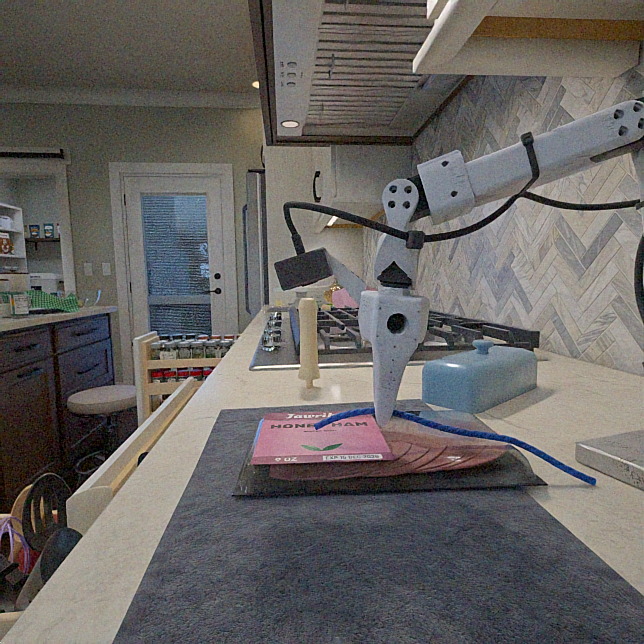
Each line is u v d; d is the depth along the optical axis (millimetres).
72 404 1949
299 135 1525
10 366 1748
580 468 323
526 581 199
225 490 289
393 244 281
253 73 3365
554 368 676
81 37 2855
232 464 330
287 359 746
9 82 3477
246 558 218
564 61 593
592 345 704
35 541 523
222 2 2515
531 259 869
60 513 561
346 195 1648
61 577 213
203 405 503
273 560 216
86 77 3402
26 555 510
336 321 979
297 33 900
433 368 488
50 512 554
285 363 711
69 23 2703
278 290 2048
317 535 236
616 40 596
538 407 475
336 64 1093
